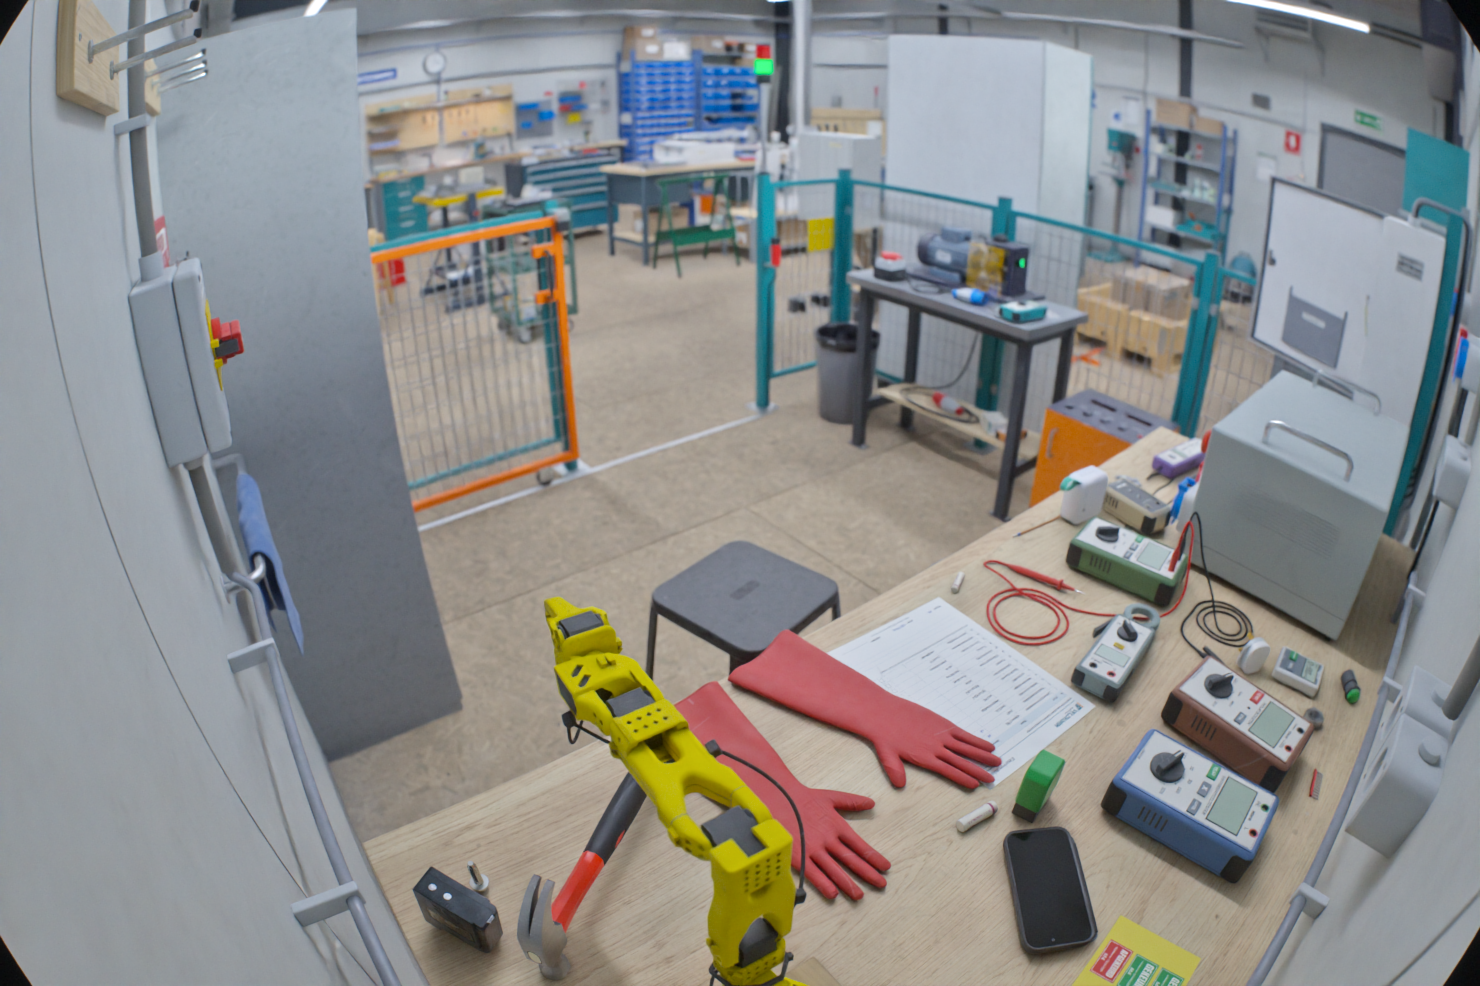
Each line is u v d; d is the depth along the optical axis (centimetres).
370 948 49.1
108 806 22.6
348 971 59.1
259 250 129.3
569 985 58.9
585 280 629.3
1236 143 620.8
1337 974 29.5
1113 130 698.2
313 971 45.3
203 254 121.4
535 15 831.5
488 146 902.6
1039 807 72.8
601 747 86.4
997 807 75.7
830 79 1059.6
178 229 115.6
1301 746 71.4
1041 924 61.5
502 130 899.5
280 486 151.0
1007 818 75.5
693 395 403.1
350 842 138.4
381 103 784.5
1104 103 738.1
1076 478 125.0
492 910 58.8
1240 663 92.2
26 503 23.7
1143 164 729.9
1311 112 535.9
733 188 728.5
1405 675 71.9
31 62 24.1
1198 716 80.0
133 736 30.6
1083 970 57.3
